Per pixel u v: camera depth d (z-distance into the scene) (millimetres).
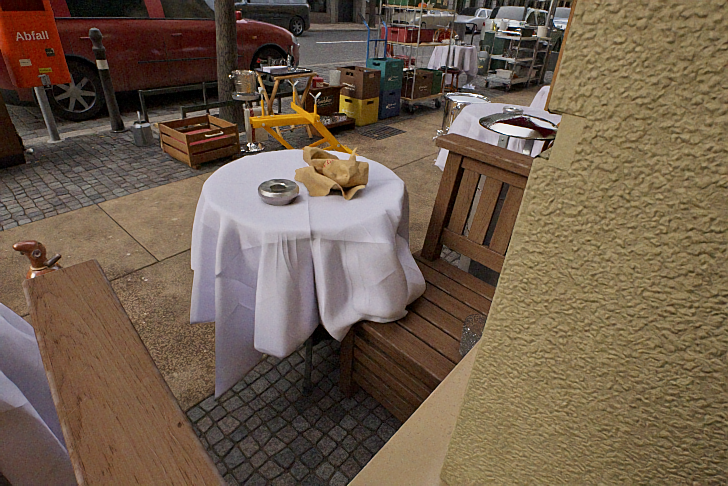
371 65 4619
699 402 221
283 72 3502
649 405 242
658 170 195
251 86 3355
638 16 177
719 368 208
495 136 2038
